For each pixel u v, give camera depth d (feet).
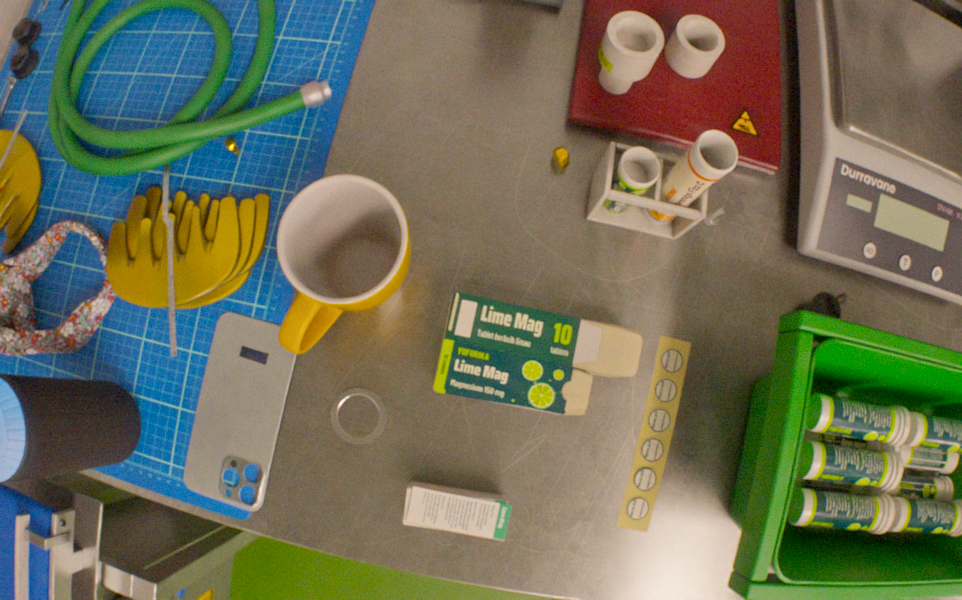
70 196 1.726
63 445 1.202
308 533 1.620
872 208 1.555
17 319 1.581
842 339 1.256
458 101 1.762
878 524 1.318
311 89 1.674
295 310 1.359
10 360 1.664
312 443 1.650
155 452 1.635
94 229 1.668
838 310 1.580
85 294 1.689
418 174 1.736
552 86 1.768
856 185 1.543
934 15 1.540
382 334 1.684
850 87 1.493
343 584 4.362
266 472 1.626
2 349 1.558
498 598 4.351
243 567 4.370
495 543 1.618
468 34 1.790
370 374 1.671
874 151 1.528
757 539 1.217
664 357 1.672
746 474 1.538
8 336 1.518
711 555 1.609
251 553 4.385
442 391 1.540
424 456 1.646
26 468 1.072
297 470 1.641
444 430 1.654
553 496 1.633
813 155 1.600
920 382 1.406
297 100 1.674
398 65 1.777
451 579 1.607
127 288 1.579
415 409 1.661
